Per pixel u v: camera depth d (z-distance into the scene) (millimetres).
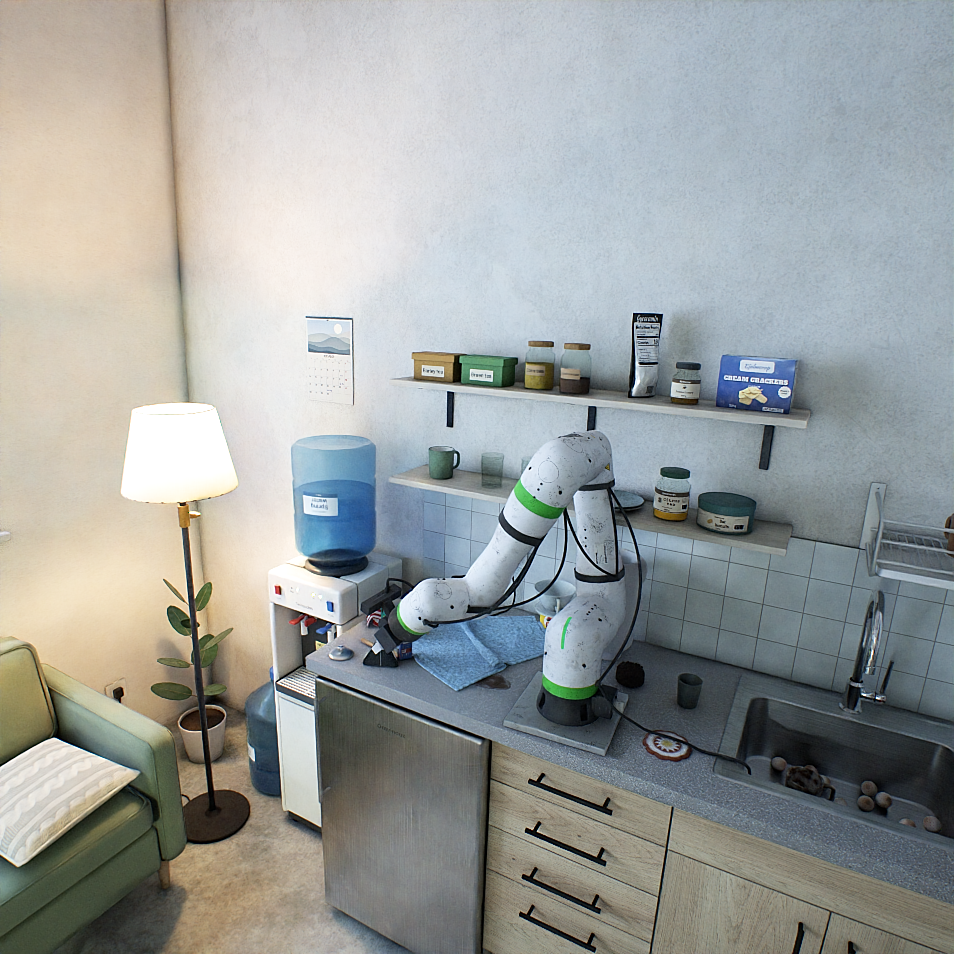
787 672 1737
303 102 2127
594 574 1602
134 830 1827
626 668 1705
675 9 1545
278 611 2153
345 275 2189
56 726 2086
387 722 1684
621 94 1648
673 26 1556
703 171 1594
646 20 1582
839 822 1239
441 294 2025
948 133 1342
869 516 1569
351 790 1812
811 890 1261
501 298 1930
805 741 1624
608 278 1765
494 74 1797
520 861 1615
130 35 2247
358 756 1767
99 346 2340
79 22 2091
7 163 1980
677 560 1824
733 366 1537
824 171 1470
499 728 1509
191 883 2080
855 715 1580
